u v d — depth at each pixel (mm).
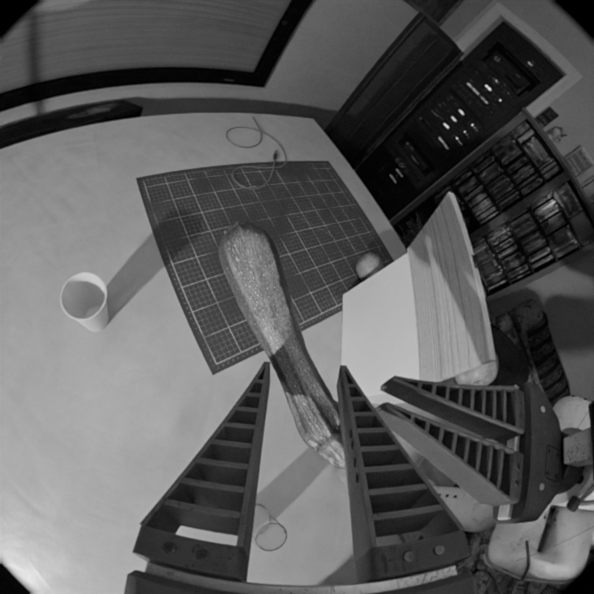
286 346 169
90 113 740
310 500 432
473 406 162
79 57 587
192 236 526
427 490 91
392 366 440
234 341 489
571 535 181
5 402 257
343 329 606
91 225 432
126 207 480
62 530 224
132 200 492
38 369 308
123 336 401
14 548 157
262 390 147
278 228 635
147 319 431
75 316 331
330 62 1280
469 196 1599
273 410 474
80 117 715
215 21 768
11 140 532
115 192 478
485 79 1304
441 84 1580
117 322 404
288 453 454
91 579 204
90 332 375
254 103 1393
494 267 1620
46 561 179
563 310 1397
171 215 520
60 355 336
